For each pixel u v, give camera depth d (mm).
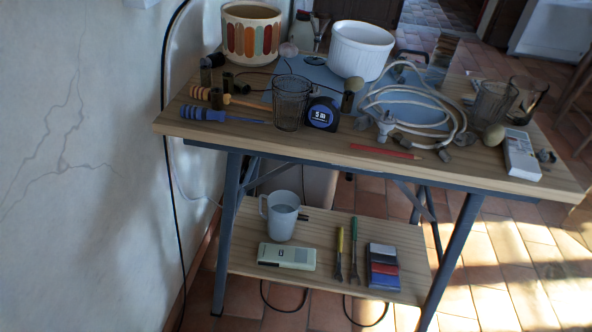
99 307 748
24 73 469
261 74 966
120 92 693
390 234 1340
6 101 450
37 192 526
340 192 1831
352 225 1333
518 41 3465
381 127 739
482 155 772
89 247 677
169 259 1102
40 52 489
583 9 3221
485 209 1839
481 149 789
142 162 827
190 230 1259
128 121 739
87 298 699
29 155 500
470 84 1049
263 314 1297
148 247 937
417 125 828
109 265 759
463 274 1514
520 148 772
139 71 748
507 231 1733
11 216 487
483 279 1504
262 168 1510
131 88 729
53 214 566
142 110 788
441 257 1025
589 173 2177
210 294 1333
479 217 1790
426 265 1247
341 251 1235
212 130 745
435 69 948
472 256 1593
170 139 883
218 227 1578
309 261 1178
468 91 1011
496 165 748
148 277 969
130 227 822
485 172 726
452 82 1047
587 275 1575
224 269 1098
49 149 535
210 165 1367
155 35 789
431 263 1542
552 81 3228
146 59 768
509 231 1734
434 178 728
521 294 1466
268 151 747
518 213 1839
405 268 1228
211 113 758
